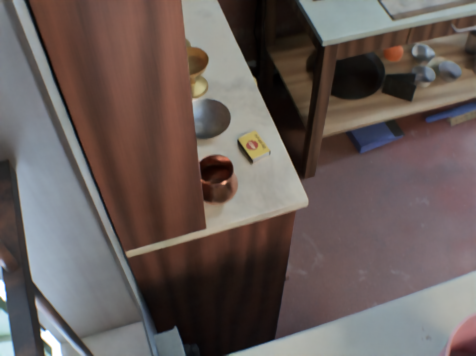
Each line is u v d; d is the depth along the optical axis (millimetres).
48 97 484
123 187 799
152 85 651
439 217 2113
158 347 1078
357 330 733
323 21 1598
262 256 1143
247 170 1039
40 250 641
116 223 871
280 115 2369
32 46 491
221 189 951
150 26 578
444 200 2151
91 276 732
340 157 2258
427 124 2343
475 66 2131
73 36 556
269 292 1327
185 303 1223
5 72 418
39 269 676
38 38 552
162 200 858
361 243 2061
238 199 1008
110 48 585
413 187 2183
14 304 426
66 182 554
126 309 855
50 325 821
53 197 567
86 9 535
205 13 1258
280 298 1386
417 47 2193
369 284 1977
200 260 1069
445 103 2088
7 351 790
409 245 2054
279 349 721
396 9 1610
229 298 1279
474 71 2151
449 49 2230
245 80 1152
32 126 475
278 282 1291
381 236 2075
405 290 1963
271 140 1074
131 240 928
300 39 2255
